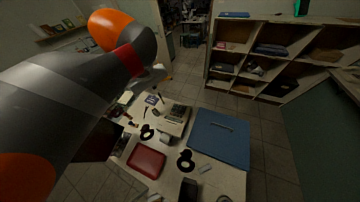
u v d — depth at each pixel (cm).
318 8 73.9
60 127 10.2
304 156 92.9
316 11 75.7
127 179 107.1
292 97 126.5
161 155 45.9
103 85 15.1
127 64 17.5
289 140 115.9
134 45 18.0
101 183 105.7
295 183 89.4
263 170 100.2
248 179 97.0
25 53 135.4
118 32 18.3
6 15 112.9
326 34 82.9
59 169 9.9
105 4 151.8
